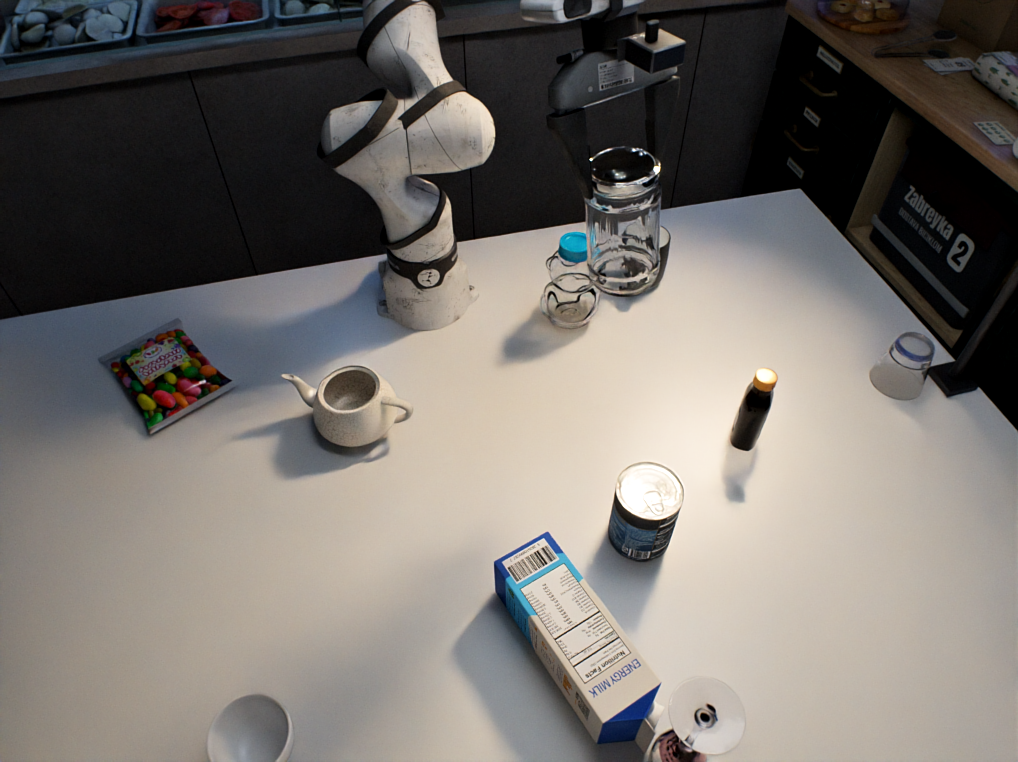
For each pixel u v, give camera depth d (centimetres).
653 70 68.4
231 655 89.7
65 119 175.8
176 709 85.3
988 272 147.1
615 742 82.8
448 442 111.6
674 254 141.7
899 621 92.0
